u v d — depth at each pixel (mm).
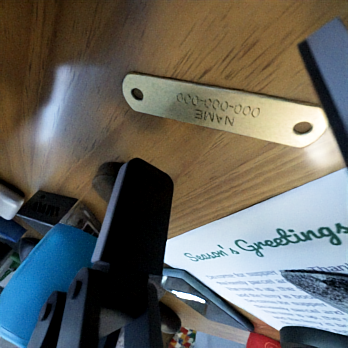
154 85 76
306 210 94
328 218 93
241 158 87
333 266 117
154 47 68
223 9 55
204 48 63
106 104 93
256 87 65
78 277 63
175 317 413
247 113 71
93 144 118
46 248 91
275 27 53
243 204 108
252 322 270
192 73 69
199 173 103
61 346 53
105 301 59
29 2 72
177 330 408
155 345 59
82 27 72
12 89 109
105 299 59
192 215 134
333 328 181
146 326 62
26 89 105
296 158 78
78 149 128
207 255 170
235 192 104
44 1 70
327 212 91
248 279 174
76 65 84
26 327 75
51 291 81
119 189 74
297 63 57
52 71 91
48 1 70
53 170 161
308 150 74
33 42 84
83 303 54
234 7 54
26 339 74
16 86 107
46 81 96
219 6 54
